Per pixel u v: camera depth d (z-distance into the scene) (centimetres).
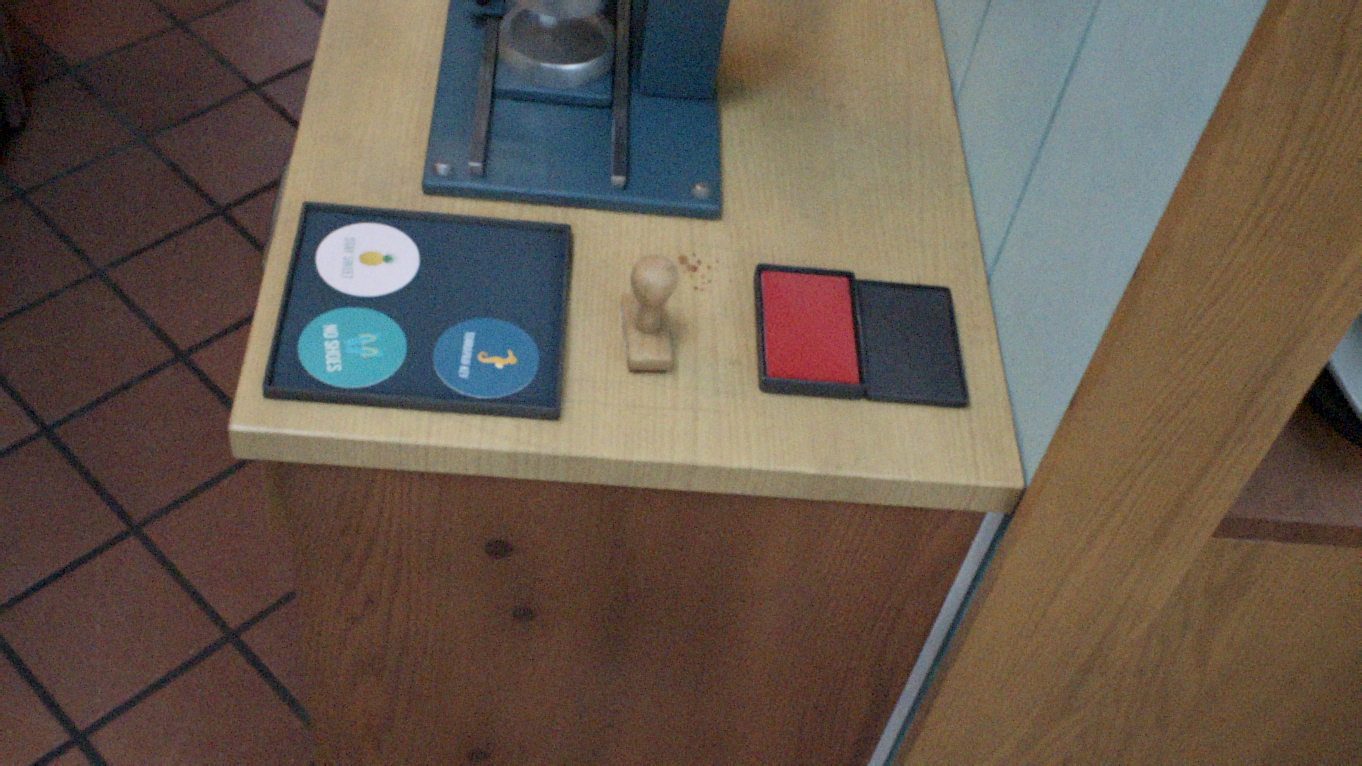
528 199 113.5
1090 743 127.4
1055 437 97.1
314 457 99.8
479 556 109.1
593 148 116.7
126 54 250.1
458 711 126.0
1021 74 111.2
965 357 109.4
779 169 119.9
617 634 117.0
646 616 115.1
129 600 186.3
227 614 186.7
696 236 114.0
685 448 101.0
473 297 106.7
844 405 105.1
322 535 107.1
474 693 123.8
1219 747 128.0
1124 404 92.5
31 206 226.2
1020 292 107.7
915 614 115.0
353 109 118.4
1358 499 105.2
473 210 112.9
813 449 102.3
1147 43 88.2
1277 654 116.7
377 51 123.2
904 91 128.1
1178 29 84.0
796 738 129.6
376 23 125.5
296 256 106.8
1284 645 115.7
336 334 102.9
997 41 117.9
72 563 188.8
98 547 190.7
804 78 127.6
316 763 132.9
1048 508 100.5
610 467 100.7
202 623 185.5
